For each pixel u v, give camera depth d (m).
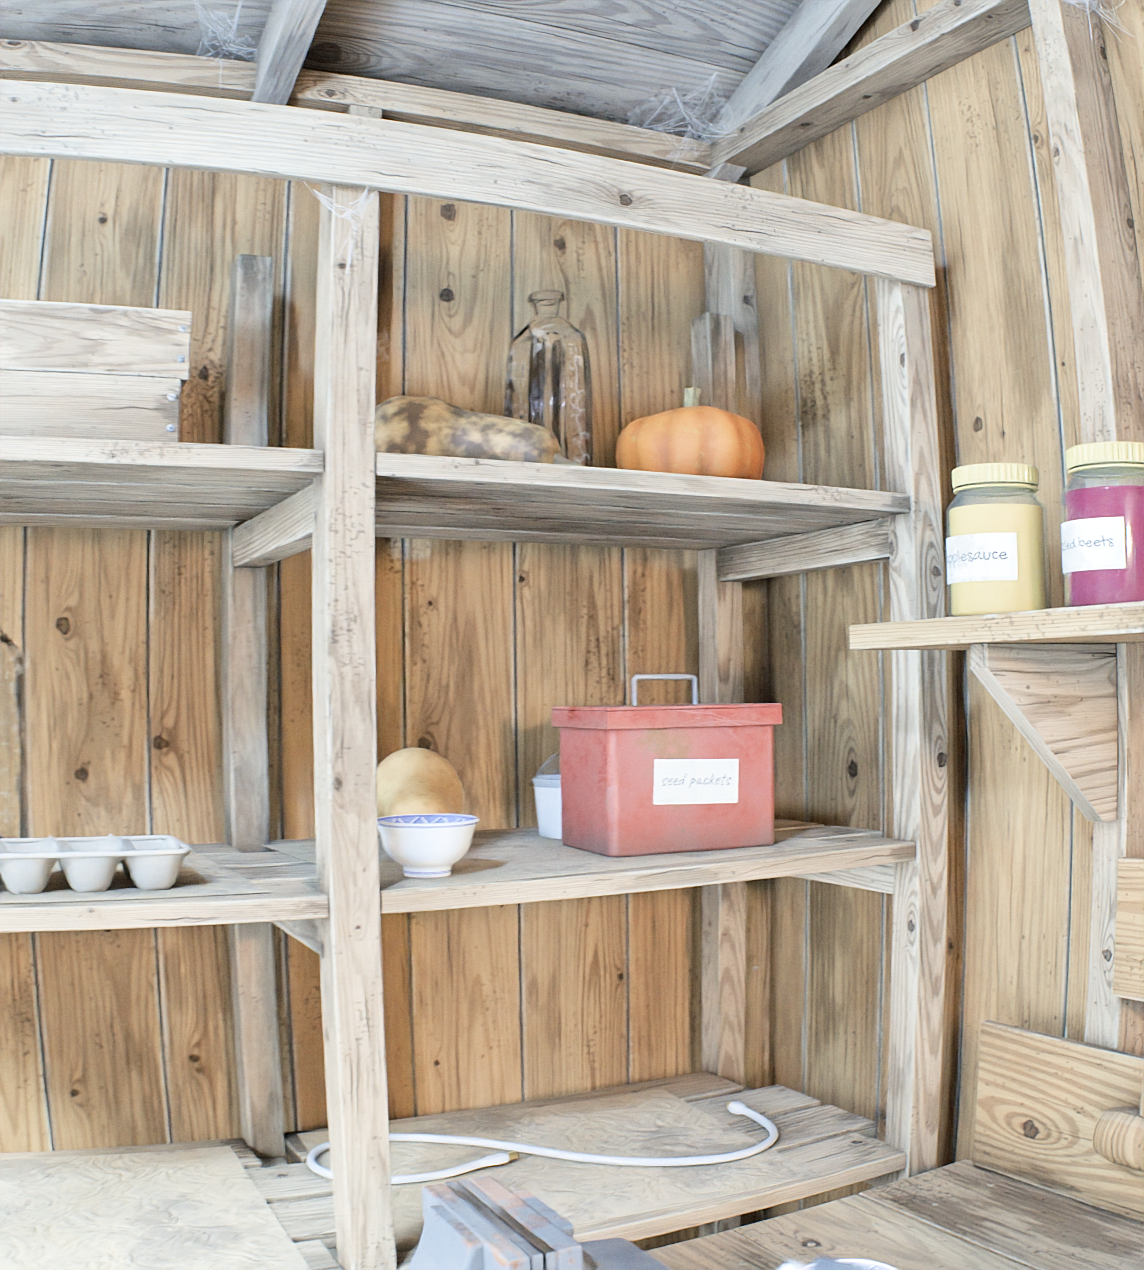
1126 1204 0.951
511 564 1.502
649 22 1.403
